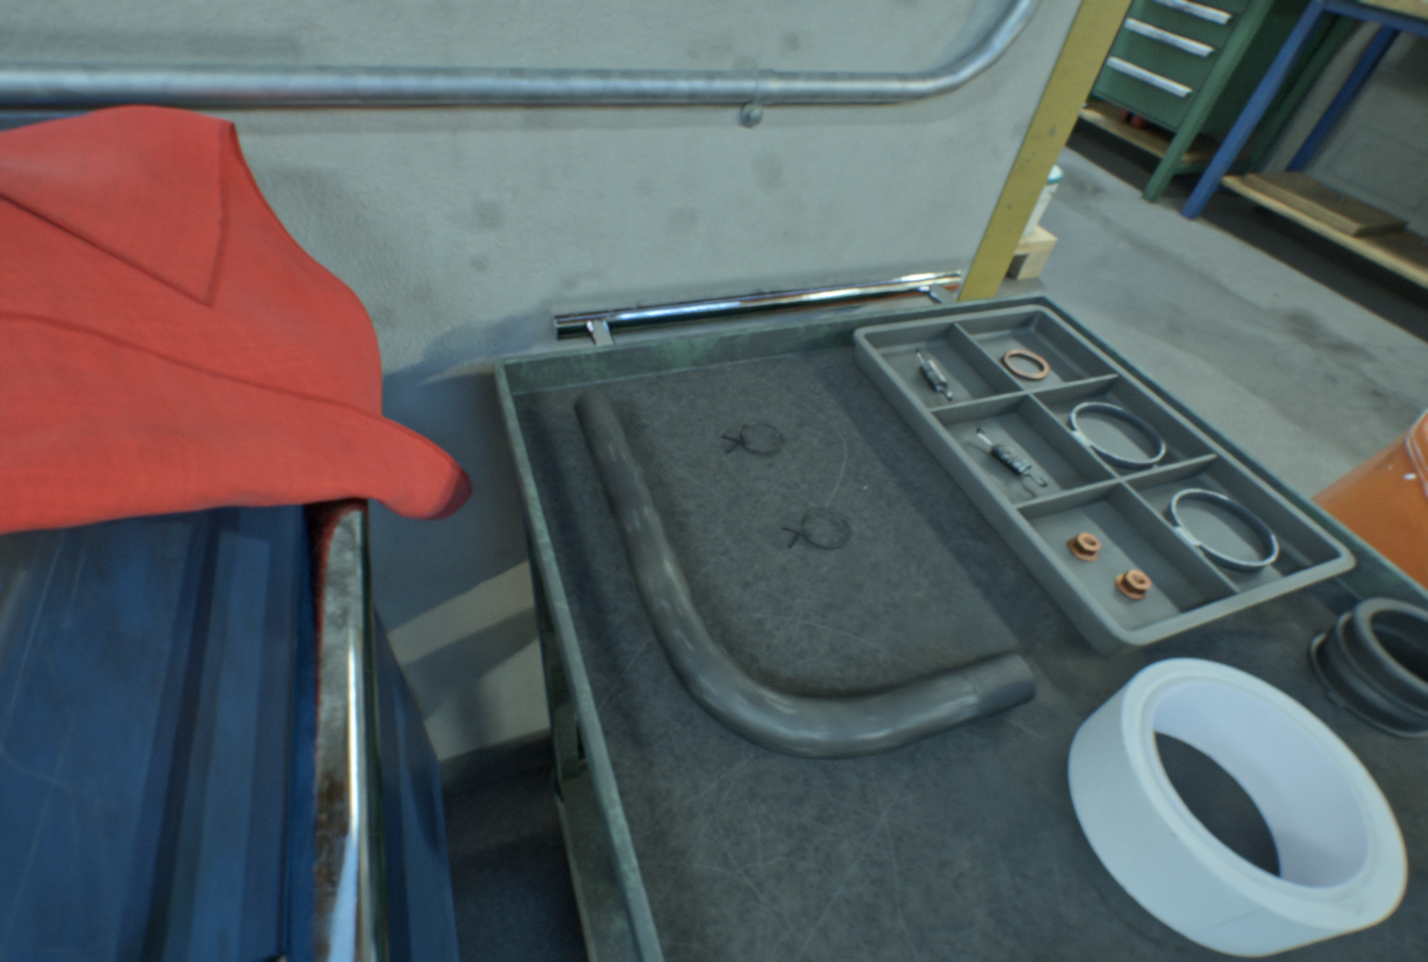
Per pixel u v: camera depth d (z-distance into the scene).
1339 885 0.242
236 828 0.265
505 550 0.690
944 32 0.475
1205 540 0.414
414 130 0.400
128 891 0.190
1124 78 3.090
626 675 0.314
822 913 0.255
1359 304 2.565
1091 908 0.266
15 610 0.167
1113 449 0.467
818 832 0.275
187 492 0.204
